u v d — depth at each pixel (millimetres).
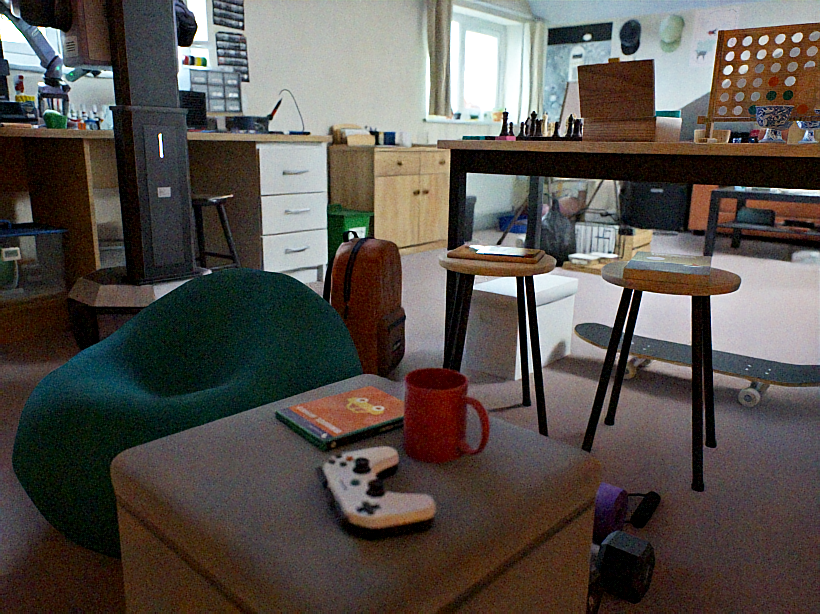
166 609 800
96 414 1138
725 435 1773
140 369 1406
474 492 764
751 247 5018
